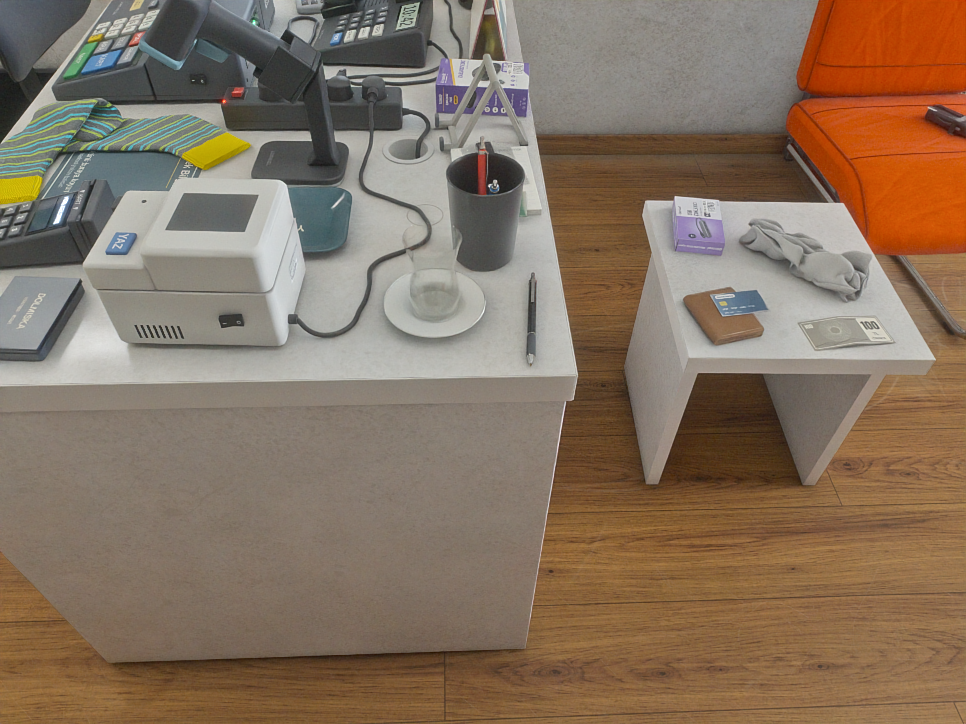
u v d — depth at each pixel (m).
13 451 0.792
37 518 0.893
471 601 1.117
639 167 2.340
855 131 1.555
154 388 0.715
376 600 1.100
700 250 1.328
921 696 1.236
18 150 0.970
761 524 1.457
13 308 0.751
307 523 0.928
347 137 1.028
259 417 0.766
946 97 1.678
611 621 1.315
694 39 2.129
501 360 0.740
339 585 1.059
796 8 2.075
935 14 1.552
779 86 2.248
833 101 1.656
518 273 0.833
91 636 1.153
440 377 0.723
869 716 1.213
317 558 0.997
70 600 1.058
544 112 2.279
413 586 1.071
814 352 1.168
